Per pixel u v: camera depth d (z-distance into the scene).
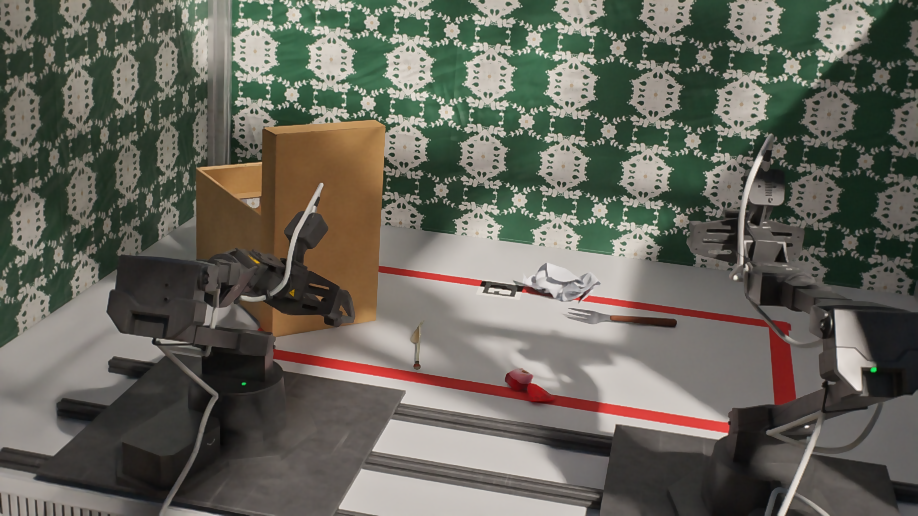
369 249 1.962
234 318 1.983
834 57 2.219
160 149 2.282
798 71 2.242
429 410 1.670
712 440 1.627
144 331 1.228
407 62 2.399
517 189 2.436
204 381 1.509
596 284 2.151
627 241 2.421
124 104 2.107
